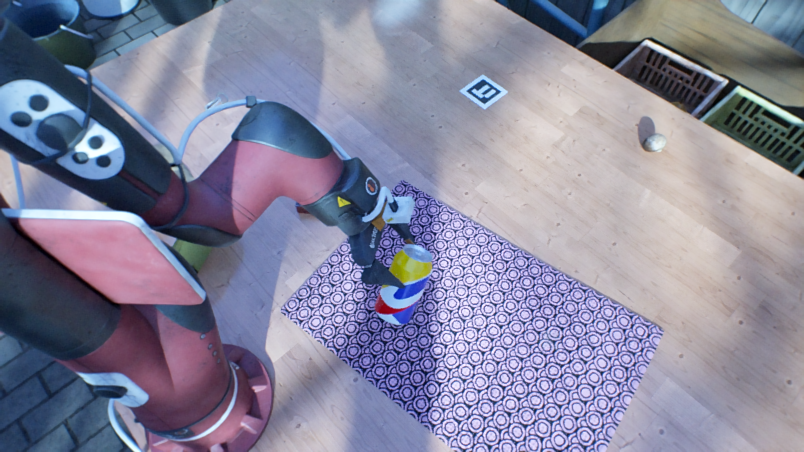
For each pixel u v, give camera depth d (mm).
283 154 597
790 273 974
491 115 1200
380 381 870
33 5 2295
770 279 968
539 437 820
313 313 937
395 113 1207
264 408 842
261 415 836
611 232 1026
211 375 675
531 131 1172
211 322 653
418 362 887
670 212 1050
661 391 860
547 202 1067
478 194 1080
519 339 907
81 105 446
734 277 970
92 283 473
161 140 546
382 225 707
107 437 1522
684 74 1736
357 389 866
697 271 978
